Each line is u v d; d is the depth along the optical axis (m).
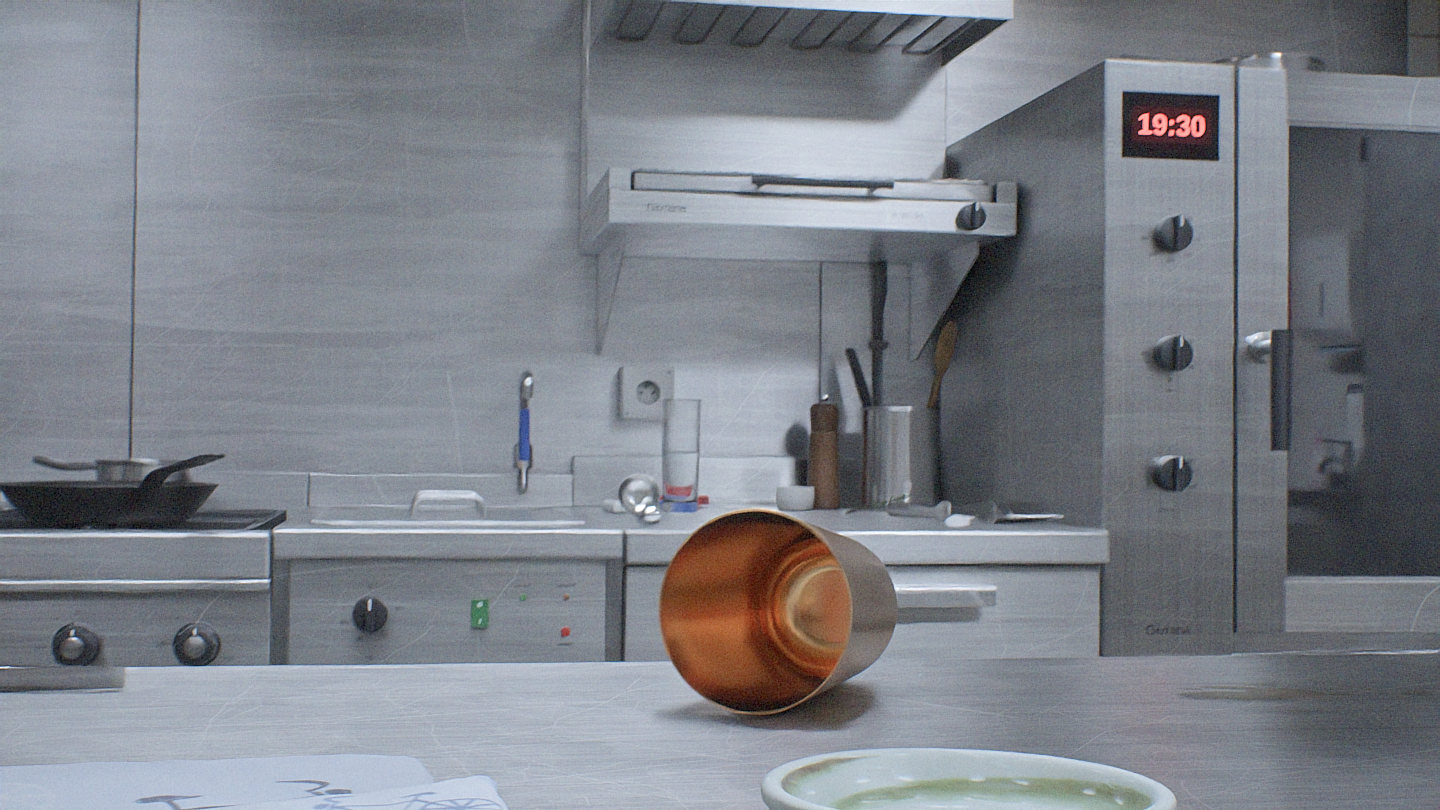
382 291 2.724
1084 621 2.154
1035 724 0.646
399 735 0.607
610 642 2.051
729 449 2.812
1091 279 2.216
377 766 0.495
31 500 2.034
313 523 2.077
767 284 2.828
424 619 2.015
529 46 2.772
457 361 2.741
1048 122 2.376
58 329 2.642
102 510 2.032
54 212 2.644
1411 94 2.252
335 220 2.715
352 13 2.726
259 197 2.696
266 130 2.700
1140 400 2.180
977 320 2.665
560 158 2.776
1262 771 0.557
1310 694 0.729
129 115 2.666
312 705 0.673
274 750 0.575
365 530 1.988
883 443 2.662
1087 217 2.232
